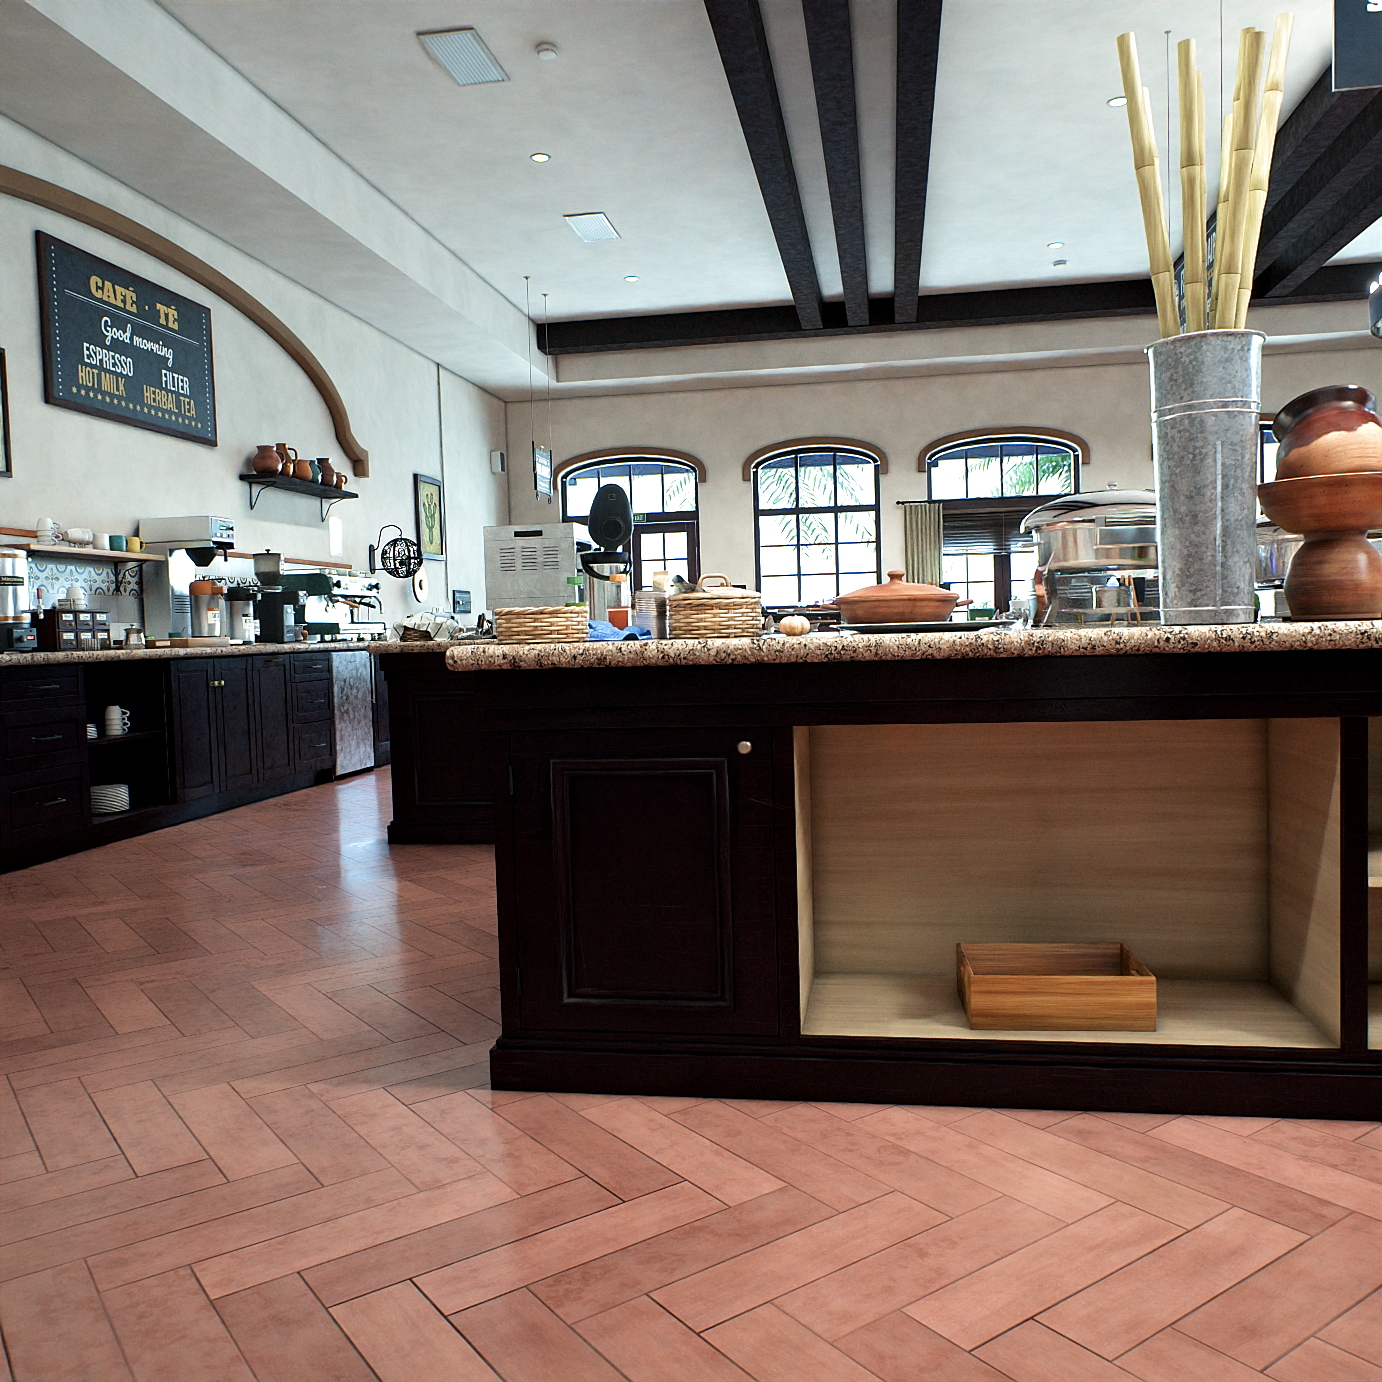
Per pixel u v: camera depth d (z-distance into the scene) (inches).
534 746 96.64
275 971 135.15
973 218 364.86
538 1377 60.03
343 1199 79.70
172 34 233.68
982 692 89.75
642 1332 63.61
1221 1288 66.14
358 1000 123.41
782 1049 94.33
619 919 96.31
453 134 292.52
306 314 356.17
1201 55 262.69
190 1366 61.79
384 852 207.98
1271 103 86.38
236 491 315.91
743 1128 89.11
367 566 394.24
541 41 247.81
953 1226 73.78
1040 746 107.82
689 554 533.81
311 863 199.76
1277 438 92.87
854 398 514.78
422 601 426.37
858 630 97.16
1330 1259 68.77
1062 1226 73.39
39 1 196.80
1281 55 86.15
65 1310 67.35
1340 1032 88.71
